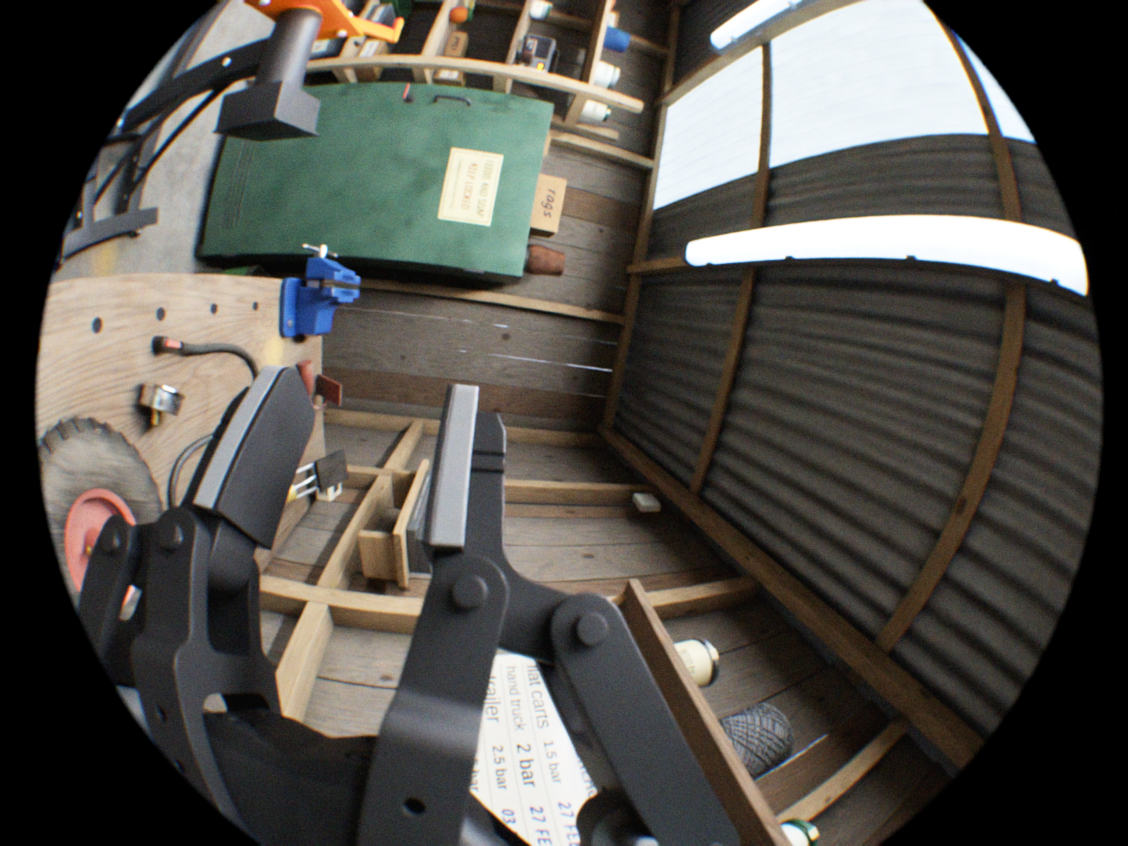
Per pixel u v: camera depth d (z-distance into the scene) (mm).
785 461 856
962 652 273
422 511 685
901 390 545
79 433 86
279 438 58
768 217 916
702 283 1233
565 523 1081
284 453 60
